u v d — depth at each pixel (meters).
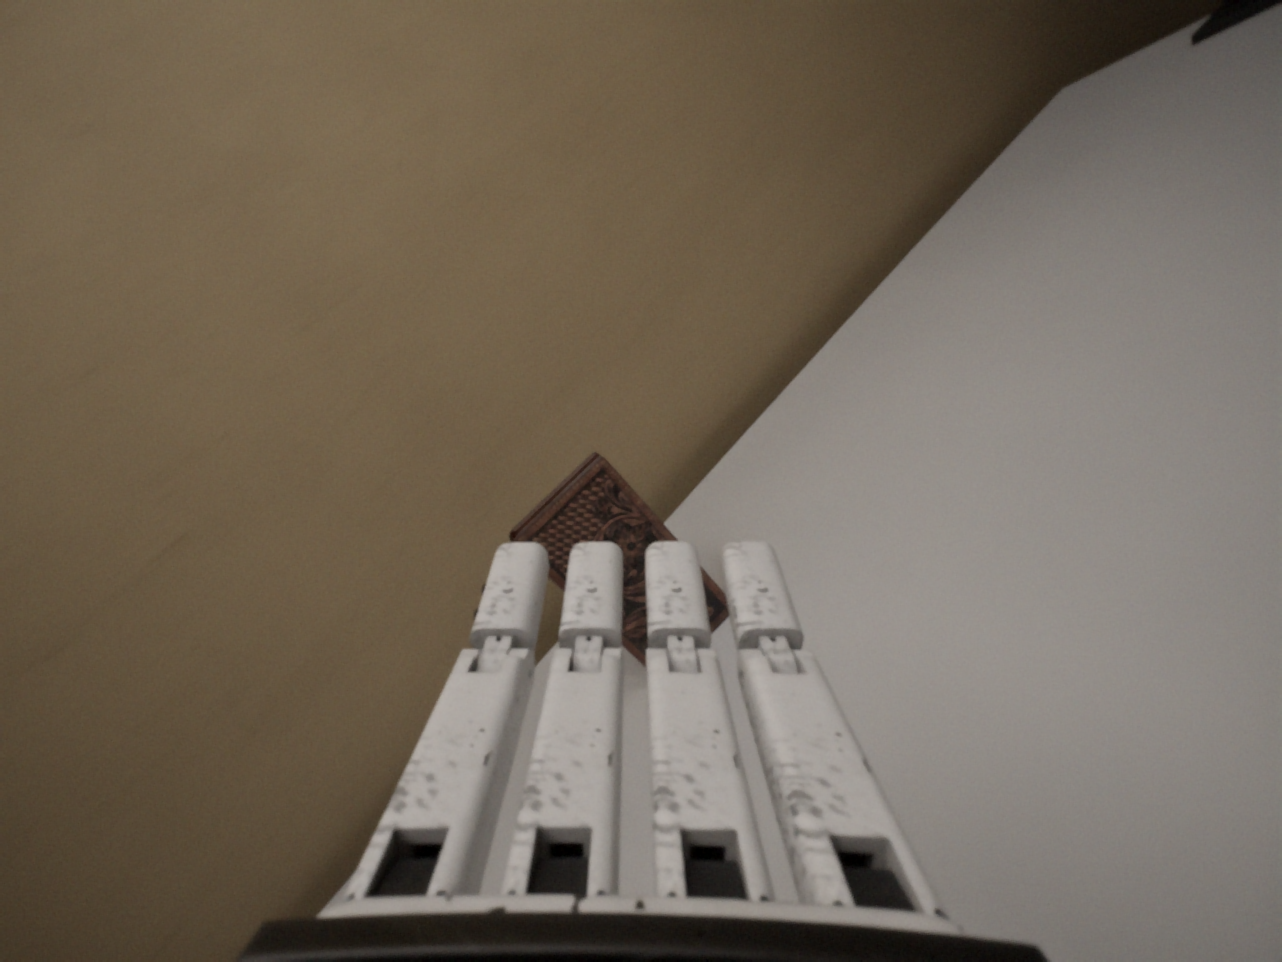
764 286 0.697
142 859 0.497
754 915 0.056
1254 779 0.225
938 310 0.583
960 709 0.294
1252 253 0.398
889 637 0.347
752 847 0.071
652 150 0.607
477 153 0.530
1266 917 0.205
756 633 0.112
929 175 0.792
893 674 0.329
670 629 0.112
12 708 0.448
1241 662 0.248
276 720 0.523
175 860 0.507
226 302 0.463
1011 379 0.444
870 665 0.342
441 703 0.095
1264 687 0.240
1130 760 0.245
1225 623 0.260
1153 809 0.232
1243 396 0.329
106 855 0.487
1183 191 0.486
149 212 0.438
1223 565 0.275
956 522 0.377
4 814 0.457
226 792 0.515
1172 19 0.955
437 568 0.567
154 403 0.453
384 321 0.514
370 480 0.528
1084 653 0.280
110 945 0.499
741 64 0.639
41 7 0.409
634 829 0.367
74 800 0.472
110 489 0.450
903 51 0.738
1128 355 0.394
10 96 0.407
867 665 0.343
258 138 0.459
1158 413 0.349
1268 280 0.376
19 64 0.407
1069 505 0.338
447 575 0.572
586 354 0.605
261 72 0.456
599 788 0.079
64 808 0.470
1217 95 0.558
